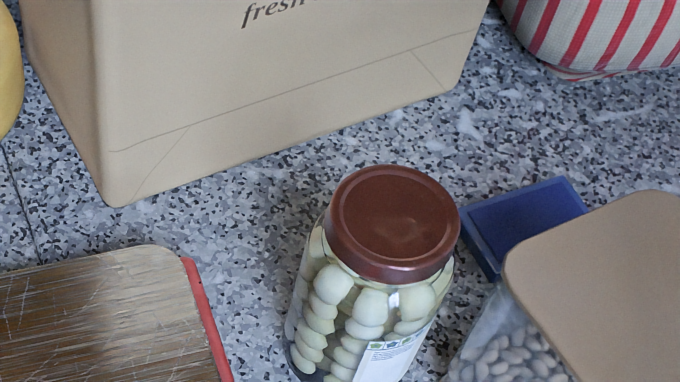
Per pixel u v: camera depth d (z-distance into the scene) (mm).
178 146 579
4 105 600
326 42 559
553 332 426
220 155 605
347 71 591
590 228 454
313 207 610
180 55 514
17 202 605
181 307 526
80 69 542
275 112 593
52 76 613
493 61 675
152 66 512
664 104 662
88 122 571
